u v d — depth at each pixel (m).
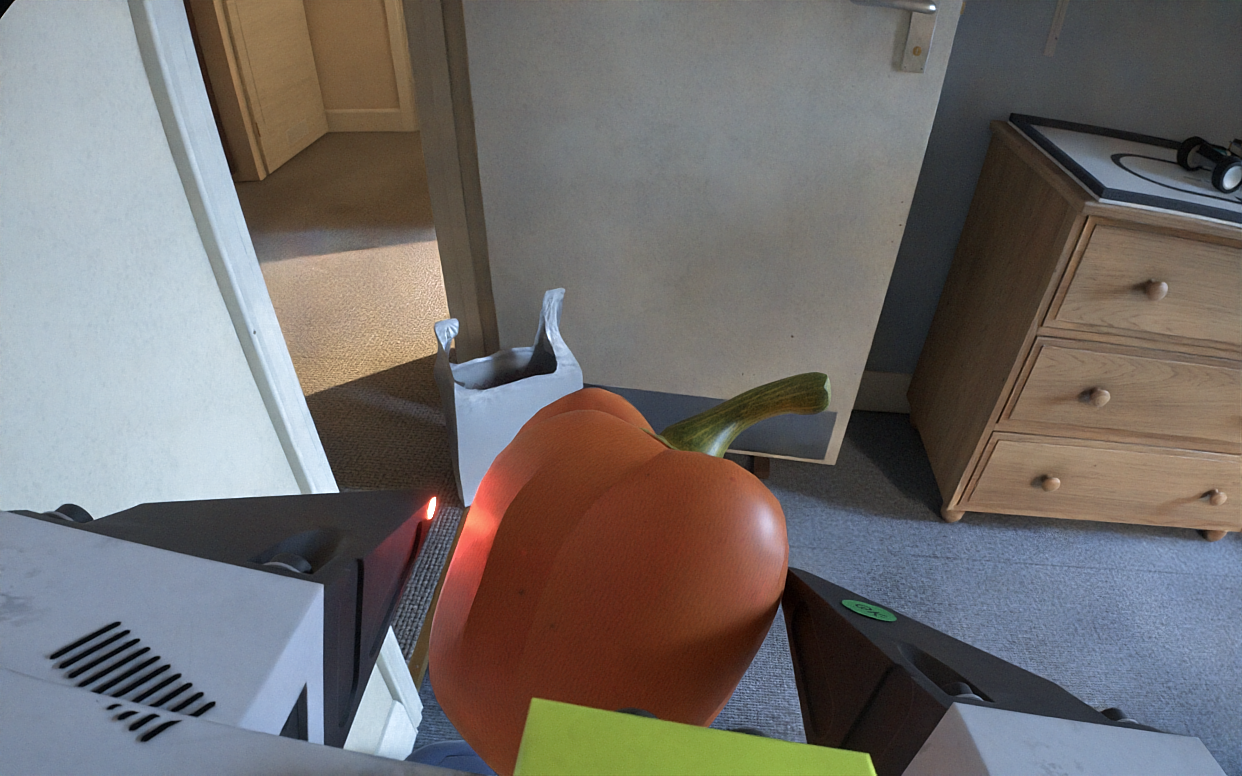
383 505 0.116
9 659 0.052
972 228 1.441
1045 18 1.199
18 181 0.360
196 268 0.549
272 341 0.655
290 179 3.108
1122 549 1.529
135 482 0.501
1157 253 1.052
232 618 0.064
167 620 0.062
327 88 3.506
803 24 1.063
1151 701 1.240
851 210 1.266
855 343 1.459
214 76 2.762
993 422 1.333
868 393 1.844
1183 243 1.034
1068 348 1.198
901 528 1.561
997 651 1.324
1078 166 1.058
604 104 1.204
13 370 0.380
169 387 0.532
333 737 0.089
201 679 0.057
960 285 1.498
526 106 1.226
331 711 0.086
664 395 1.631
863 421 1.847
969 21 1.225
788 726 1.204
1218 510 1.433
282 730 0.070
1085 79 1.266
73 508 0.075
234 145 2.984
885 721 0.097
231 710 0.056
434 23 1.170
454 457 1.516
